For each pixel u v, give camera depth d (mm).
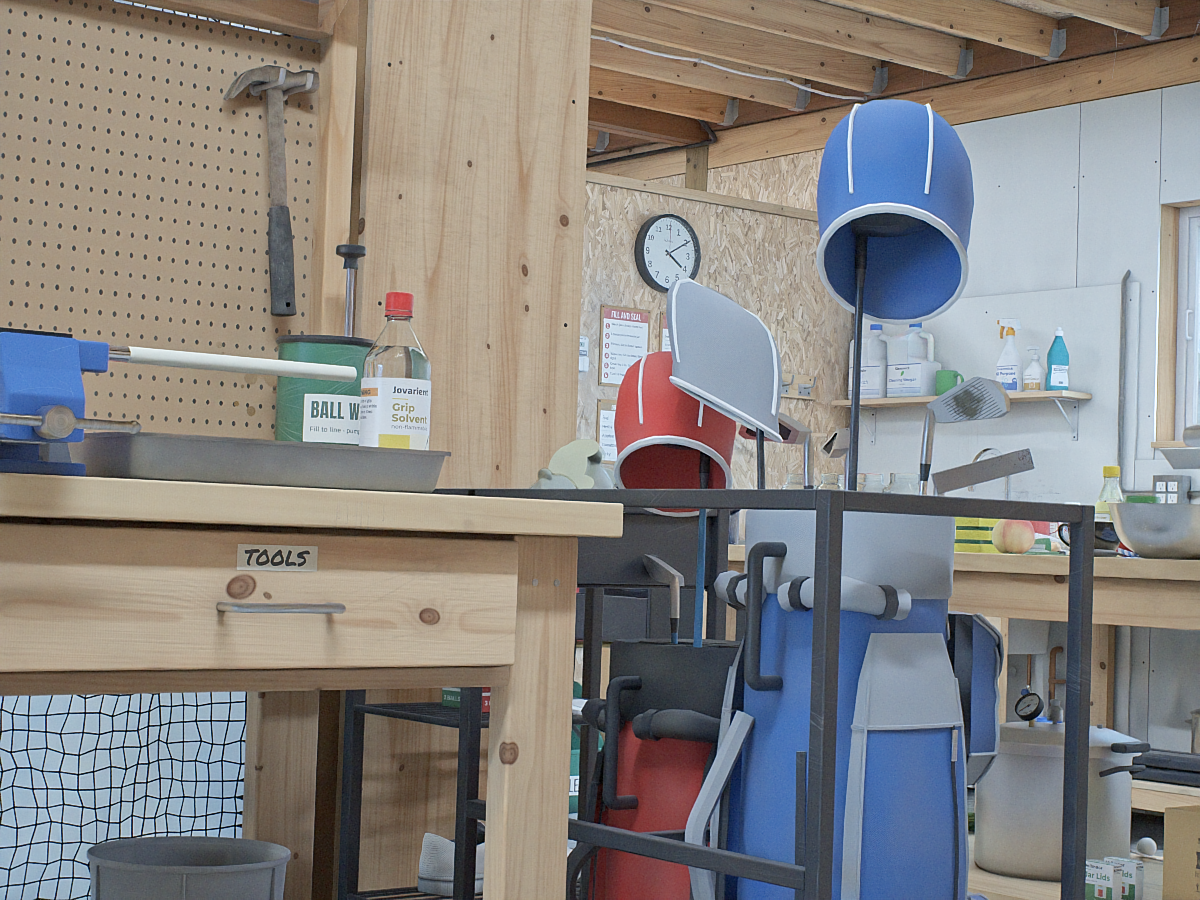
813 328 7792
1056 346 7015
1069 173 7160
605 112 8329
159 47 2615
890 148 2126
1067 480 7080
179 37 2633
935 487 2369
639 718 2551
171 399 2619
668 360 2429
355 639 2078
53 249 2522
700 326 2360
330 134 2734
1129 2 6733
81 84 2548
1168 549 3695
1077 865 2381
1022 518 2331
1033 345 7229
